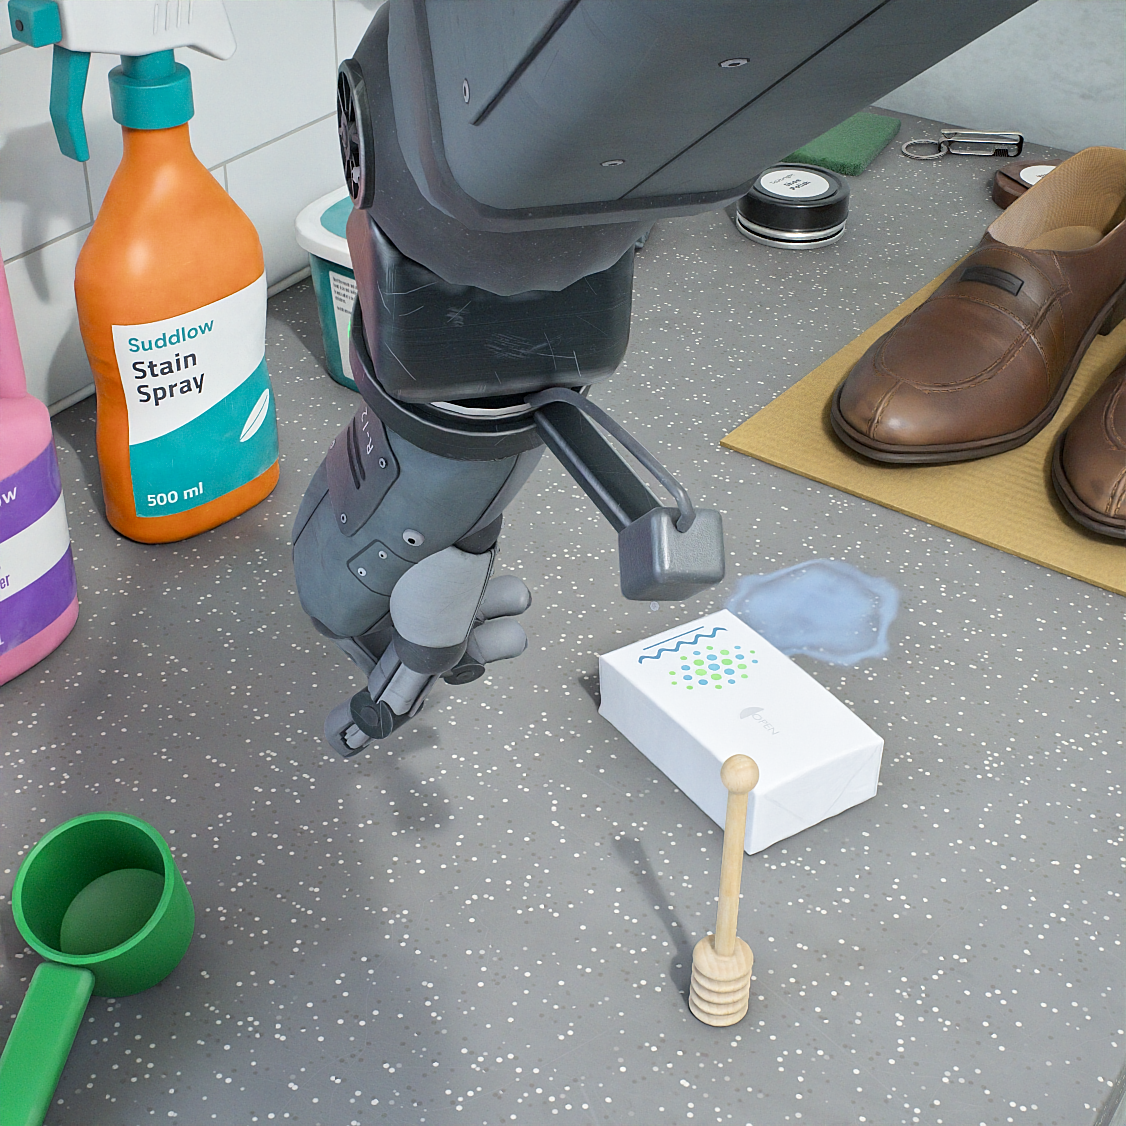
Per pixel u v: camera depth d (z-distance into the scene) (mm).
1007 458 929
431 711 754
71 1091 590
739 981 609
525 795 712
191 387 813
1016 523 878
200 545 851
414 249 395
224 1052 604
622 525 429
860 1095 596
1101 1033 620
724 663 733
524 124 278
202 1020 615
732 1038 614
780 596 827
